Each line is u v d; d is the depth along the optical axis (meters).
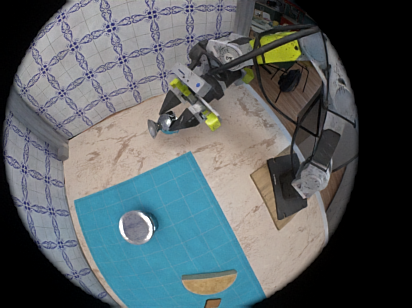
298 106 1.433
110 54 0.281
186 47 0.365
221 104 0.459
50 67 0.203
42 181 0.253
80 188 0.350
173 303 0.186
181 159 0.381
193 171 0.365
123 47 0.285
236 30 0.333
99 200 0.335
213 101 0.466
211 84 0.268
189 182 0.353
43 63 0.178
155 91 0.470
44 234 0.155
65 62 0.226
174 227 0.303
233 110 0.446
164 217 0.315
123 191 0.347
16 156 0.160
